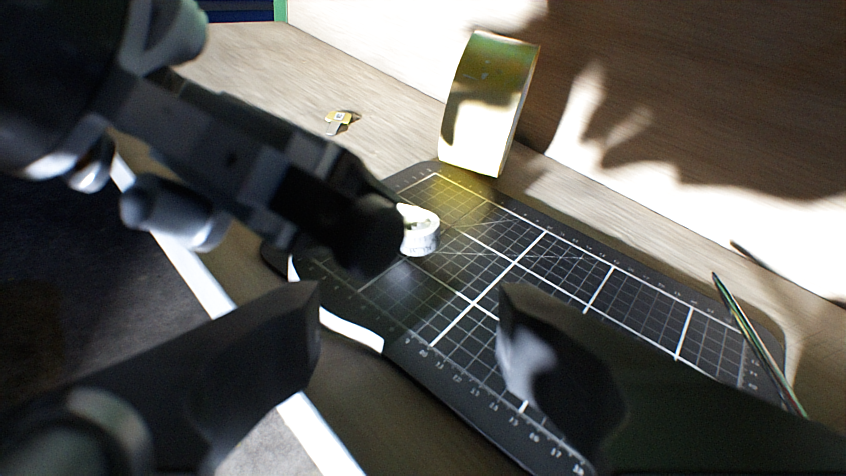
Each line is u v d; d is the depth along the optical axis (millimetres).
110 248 1303
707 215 330
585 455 94
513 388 119
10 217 1341
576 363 96
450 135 309
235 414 95
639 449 63
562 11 355
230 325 101
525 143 424
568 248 289
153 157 96
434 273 248
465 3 418
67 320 1086
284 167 73
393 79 517
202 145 76
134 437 54
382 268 68
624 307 250
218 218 94
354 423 174
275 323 106
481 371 199
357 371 193
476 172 361
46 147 81
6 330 1039
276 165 72
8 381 944
